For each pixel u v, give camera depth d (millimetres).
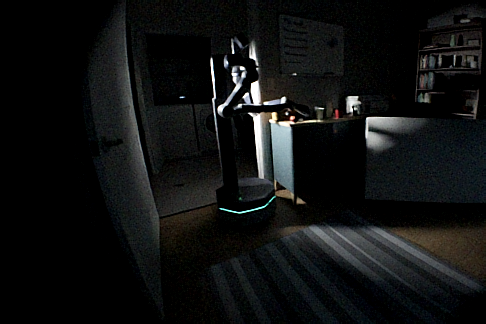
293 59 2127
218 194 1730
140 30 2490
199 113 3650
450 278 1087
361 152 2346
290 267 1270
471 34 2376
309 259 1332
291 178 1940
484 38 2141
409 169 1826
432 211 1800
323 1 2180
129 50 2678
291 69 2139
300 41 2125
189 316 932
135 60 2375
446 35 2652
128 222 804
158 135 3162
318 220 1759
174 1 2843
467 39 2424
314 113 2242
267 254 1382
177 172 2913
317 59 2285
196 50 4084
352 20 2453
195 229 1653
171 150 3534
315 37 2211
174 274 1194
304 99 2317
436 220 1666
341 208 1930
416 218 1718
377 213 1828
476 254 1239
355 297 1044
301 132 1837
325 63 2354
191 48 3796
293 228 1663
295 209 1934
